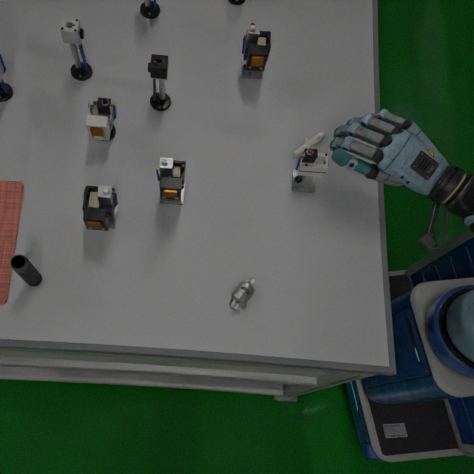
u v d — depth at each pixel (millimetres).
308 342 891
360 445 1681
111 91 1038
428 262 1557
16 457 1601
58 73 1043
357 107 1066
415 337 1202
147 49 1079
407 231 1955
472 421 1448
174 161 888
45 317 874
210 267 925
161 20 1106
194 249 935
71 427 1638
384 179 877
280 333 892
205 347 875
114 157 988
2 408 1645
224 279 919
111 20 1096
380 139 855
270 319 900
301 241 955
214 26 1111
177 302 898
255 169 1001
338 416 1706
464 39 2281
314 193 992
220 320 893
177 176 887
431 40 2270
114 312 885
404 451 1511
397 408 1550
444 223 1976
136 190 968
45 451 1611
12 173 961
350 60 1105
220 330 887
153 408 1672
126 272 911
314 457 1658
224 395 1701
